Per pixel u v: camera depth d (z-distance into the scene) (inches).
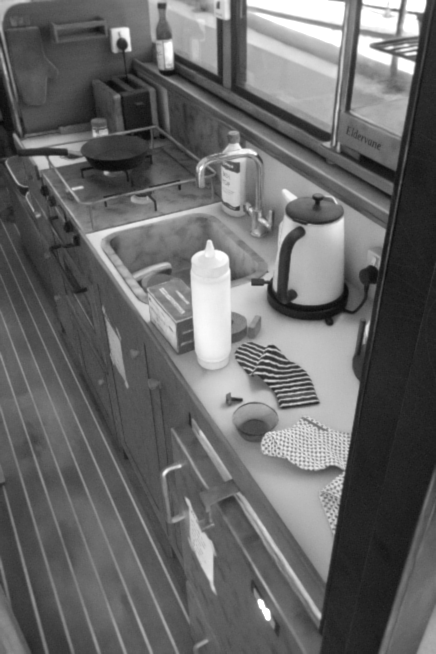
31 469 82.10
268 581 33.86
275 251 58.69
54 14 78.58
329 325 48.88
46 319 109.94
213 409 41.46
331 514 34.31
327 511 34.49
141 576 69.30
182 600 66.93
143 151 75.28
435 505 13.21
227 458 38.02
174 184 64.44
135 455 73.75
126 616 65.62
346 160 34.76
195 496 42.37
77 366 99.21
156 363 49.48
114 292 54.26
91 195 69.74
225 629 46.26
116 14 82.05
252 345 46.59
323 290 48.43
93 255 58.00
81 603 66.88
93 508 76.84
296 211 46.41
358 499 16.19
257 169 57.06
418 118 10.24
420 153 10.43
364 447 15.09
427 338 11.21
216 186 71.19
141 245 63.54
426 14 9.46
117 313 57.85
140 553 71.64
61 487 79.58
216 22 68.81
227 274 40.36
